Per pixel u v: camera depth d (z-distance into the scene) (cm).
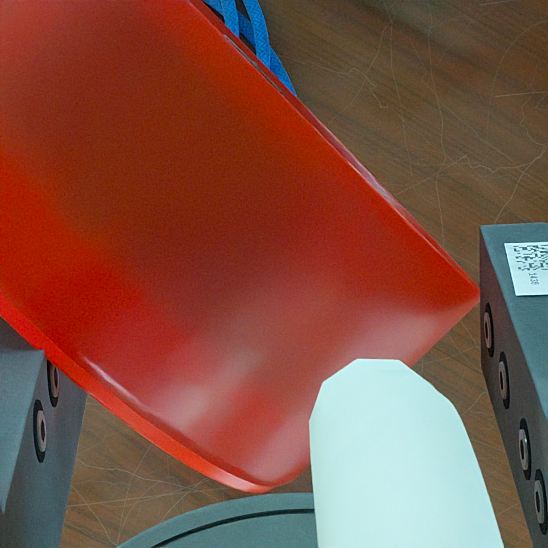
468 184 51.5
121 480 50.7
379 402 5.8
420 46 51.9
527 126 51.7
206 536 14.1
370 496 5.1
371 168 51.5
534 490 19.5
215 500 50.6
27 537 18.7
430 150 51.6
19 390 19.9
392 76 51.8
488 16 52.0
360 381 6.2
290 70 51.8
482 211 51.5
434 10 52.0
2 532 17.2
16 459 18.4
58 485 21.3
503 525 50.6
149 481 50.7
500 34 51.9
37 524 19.5
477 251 51.3
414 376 6.2
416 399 5.8
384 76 51.8
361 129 51.6
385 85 51.8
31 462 19.4
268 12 51.9
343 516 5.1
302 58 51.8
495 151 51.6
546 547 19.1
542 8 52.0
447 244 51.4
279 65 51.4
